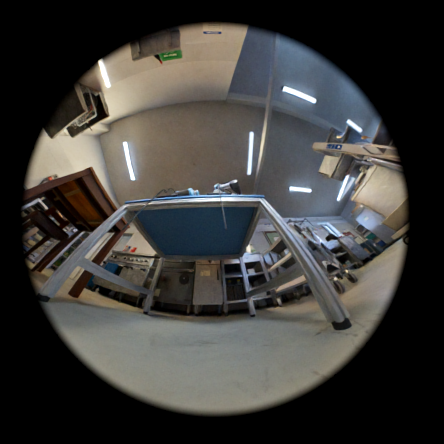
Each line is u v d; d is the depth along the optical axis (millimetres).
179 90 1132
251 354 124
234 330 320
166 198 576
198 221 720
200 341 214
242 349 151
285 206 3150
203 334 284
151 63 474
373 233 1702
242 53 767
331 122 1489
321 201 3042
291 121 1754
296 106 1467
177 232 801
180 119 1800
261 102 1441
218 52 458
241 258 1066
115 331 152
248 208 652
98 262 476
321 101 1174
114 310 376
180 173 2531
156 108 1576
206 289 1056
